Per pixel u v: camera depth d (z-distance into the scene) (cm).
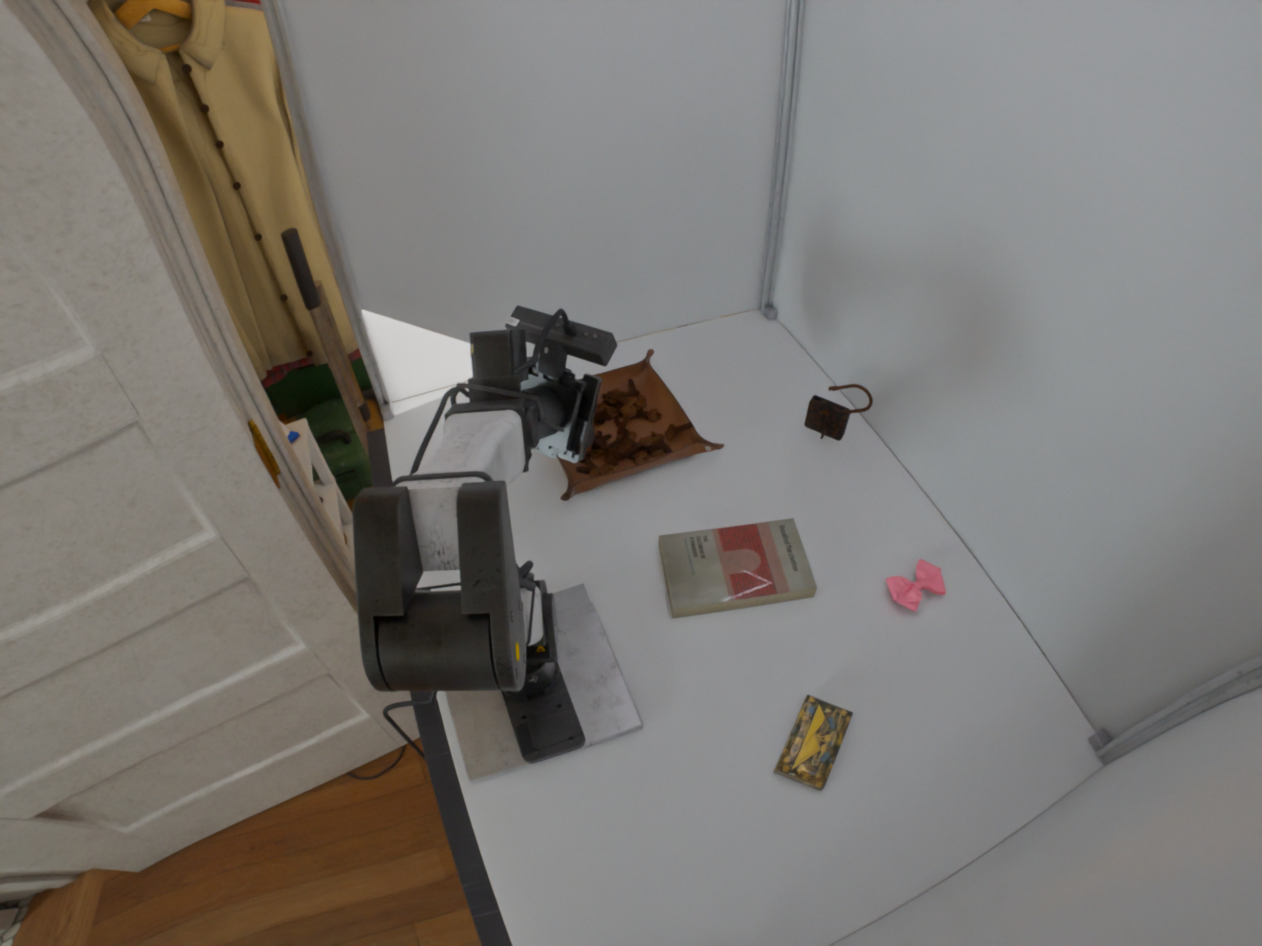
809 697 68.8
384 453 97.3
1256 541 42.4
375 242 84.4
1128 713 58.7
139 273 56.1
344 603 107.4
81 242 50.5
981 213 64.3
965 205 66.2
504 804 62.9
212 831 128.4
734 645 75.5
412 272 90.0
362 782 143.8
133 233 53.3
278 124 120.0
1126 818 30.1
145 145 55.8
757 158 97.0
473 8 66.6
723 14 77.6
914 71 64.9
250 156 123.2
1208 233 40.1
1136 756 50.2
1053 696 67.9
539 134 82.5
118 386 61.6
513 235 92.2
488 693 70.5
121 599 77.9
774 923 53.8
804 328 109.9
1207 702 47.4
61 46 45.7
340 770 142.1
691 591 78.0
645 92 83.1
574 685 71.3
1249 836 19.1
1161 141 41.2
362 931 118.2
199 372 67.7
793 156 95.8
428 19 65.6
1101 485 58.5
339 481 191.9
